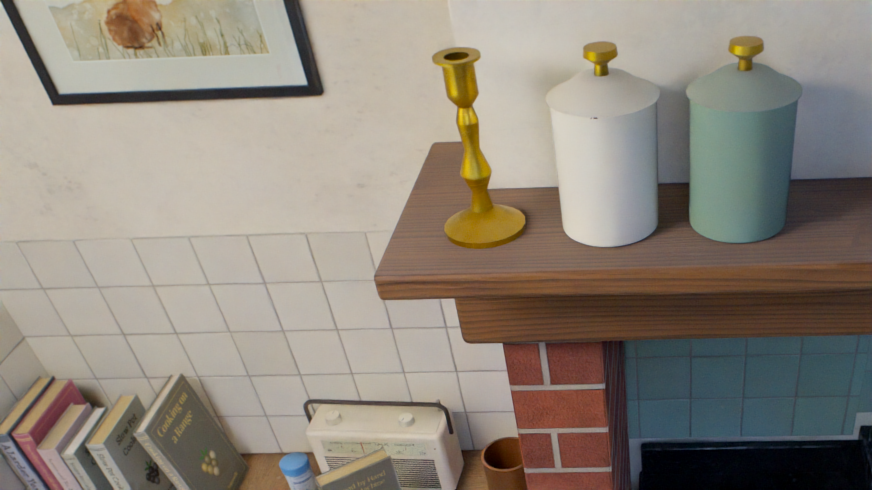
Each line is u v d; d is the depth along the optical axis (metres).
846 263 0.827
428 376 1.700
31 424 1.571
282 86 1.309
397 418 1.676
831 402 1.719
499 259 0.859
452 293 0.858
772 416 1.748
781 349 1.633
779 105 0.769
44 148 1.404
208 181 1.436
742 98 0.769
